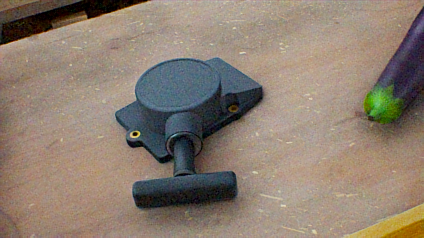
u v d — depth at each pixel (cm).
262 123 48.5
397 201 40.0
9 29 226.0
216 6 65.5
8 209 44.7
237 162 45.3
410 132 45.2
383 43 55.2
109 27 65.1
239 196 42.4
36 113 54.1
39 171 47.7
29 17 233.9
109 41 62.7
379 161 43.2
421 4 59.7
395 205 39.8
